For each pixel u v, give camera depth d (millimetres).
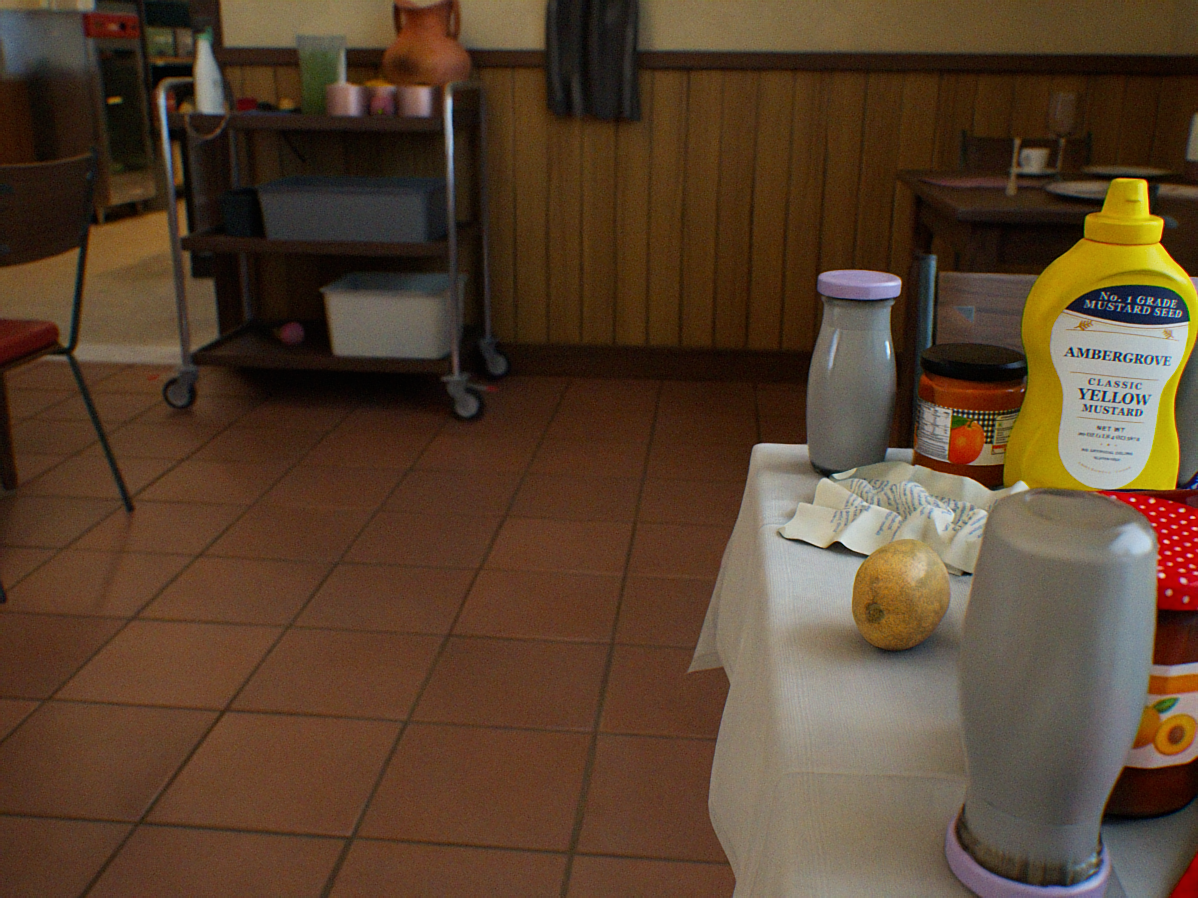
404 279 3782
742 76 3643
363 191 3374
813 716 485
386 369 3451
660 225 3800
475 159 3793
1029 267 3735
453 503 2834
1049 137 3611
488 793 1719
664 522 2733
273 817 1659
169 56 8316
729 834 636
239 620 2237
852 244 3761
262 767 1776
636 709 1945
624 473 3050
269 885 1525
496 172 3799
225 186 3883
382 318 3505
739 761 622
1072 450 690
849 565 630
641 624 2236
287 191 3395
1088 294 662
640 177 3761
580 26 3577
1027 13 3514
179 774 1759
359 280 3796
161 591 2359
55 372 3966
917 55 3558
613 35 3590
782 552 646
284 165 3858
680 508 2817
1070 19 3507
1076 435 687
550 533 2662
